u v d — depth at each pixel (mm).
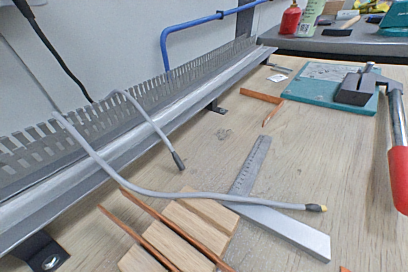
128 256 208
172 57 566
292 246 238
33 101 345
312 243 230
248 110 480
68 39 354
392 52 740
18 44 312
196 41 633
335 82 556
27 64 325
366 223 263
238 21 813
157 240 218
